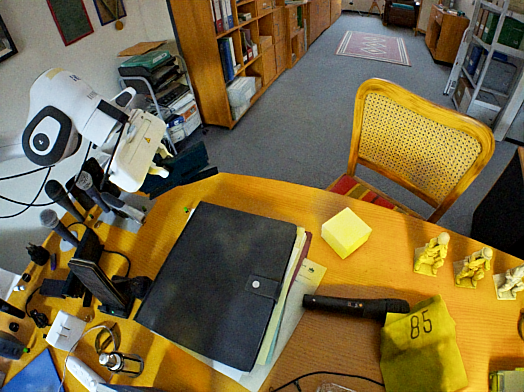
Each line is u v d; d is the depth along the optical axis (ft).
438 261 1.550
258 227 1.779
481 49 5.825
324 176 5.730
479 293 1.455
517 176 3.023
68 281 1.434
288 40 9.308
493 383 0.984
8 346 1.115
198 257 1.630
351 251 1.794
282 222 1.803
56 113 1.088
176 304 1.402
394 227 1.942
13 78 2.948
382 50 11.797
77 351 1.319
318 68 10.108
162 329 1.292
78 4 3.572
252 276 1.518
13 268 3.482
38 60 3.288
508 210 3.002
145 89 5.015
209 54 5.544
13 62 2.855
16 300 1.537
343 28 15.251
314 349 1.376
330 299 1.483
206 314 1.362
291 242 1.689
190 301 1.418
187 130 6.443
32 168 3.726
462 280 1.537
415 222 1.953
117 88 5.285
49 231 4.285
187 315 1.356
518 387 0.894
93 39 4.241
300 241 1.845
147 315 1.347
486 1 4.959
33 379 1.100
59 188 1.816
